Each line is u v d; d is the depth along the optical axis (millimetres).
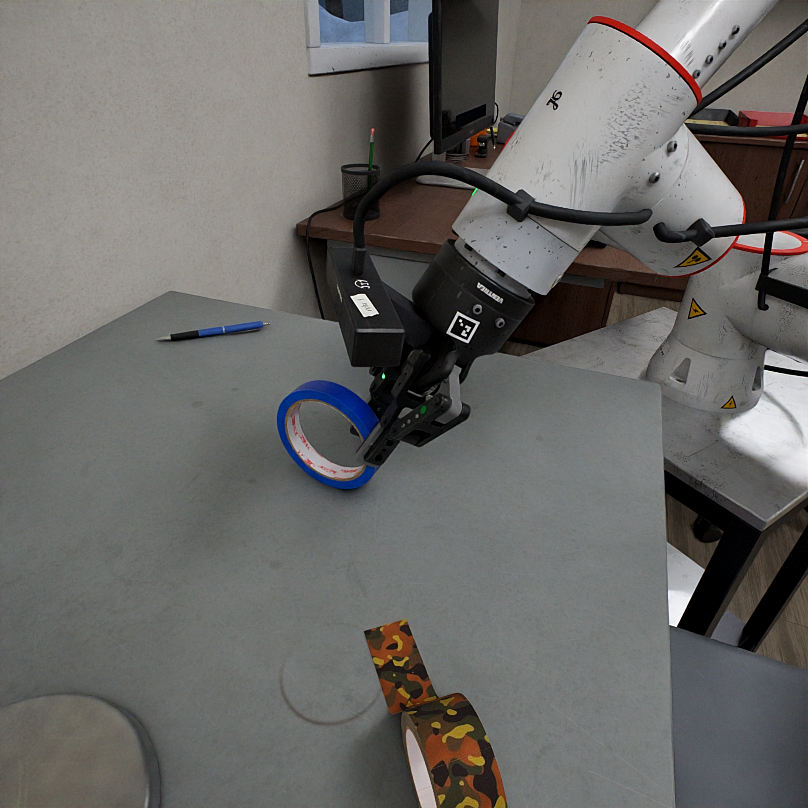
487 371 652
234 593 390
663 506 471
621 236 377
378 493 477
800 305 594
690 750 534
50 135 626
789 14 2333
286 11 978
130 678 337
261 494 473
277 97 1007
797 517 1493
